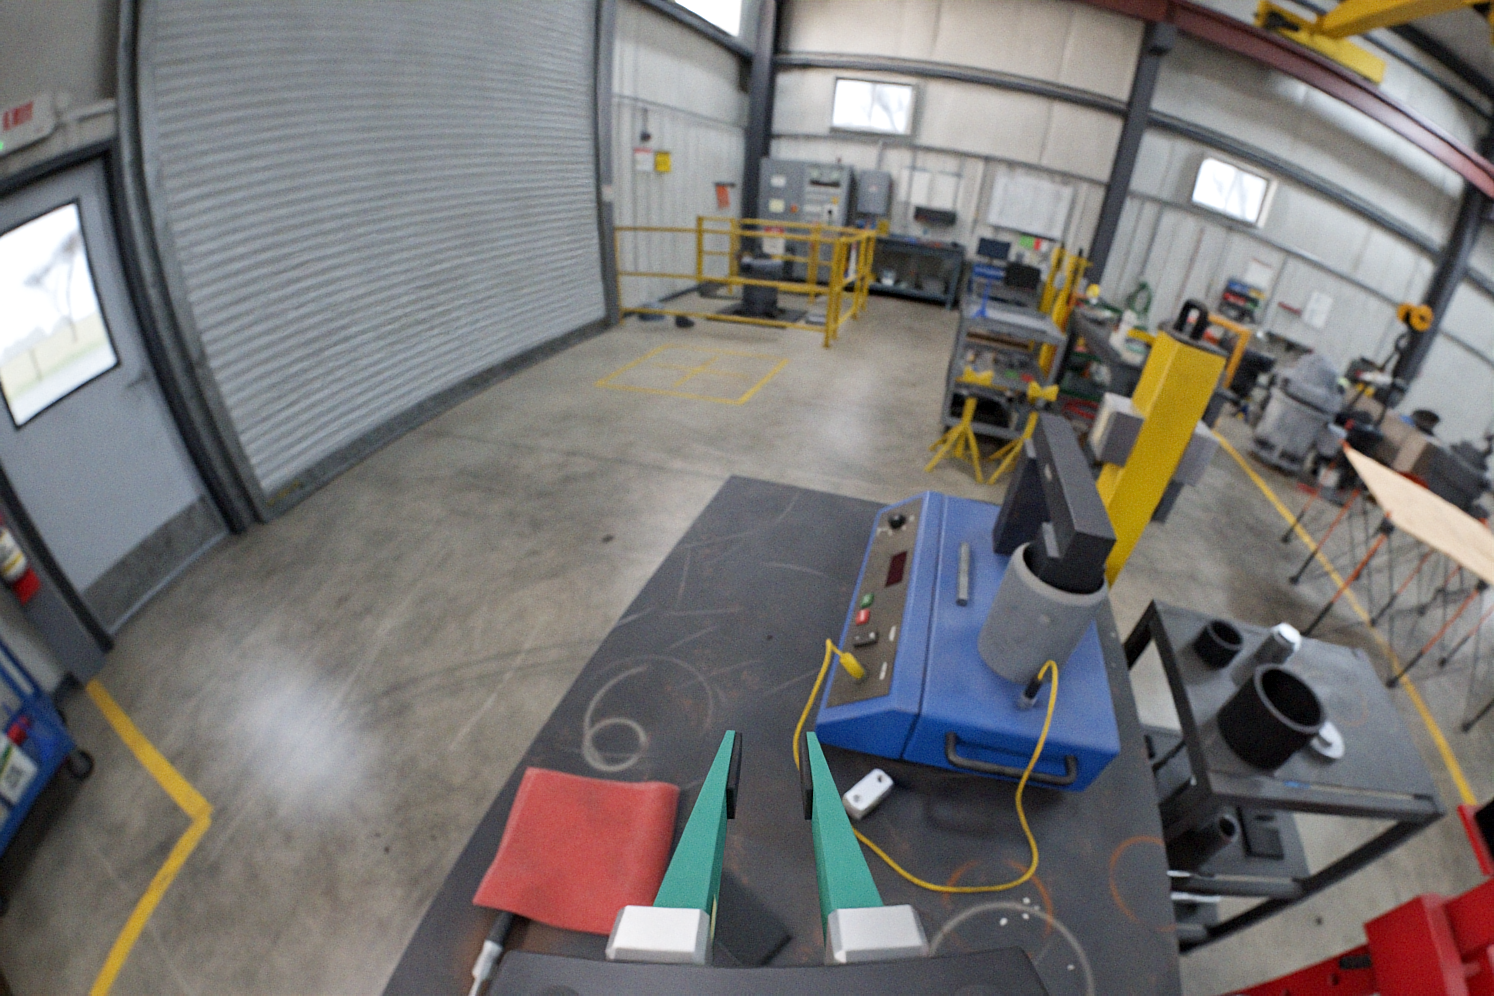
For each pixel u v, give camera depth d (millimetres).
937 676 552
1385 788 607
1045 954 430
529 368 3831
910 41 5377
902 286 7158
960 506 829
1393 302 5673
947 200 6737
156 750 1026
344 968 830
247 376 1708
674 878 87
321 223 1791
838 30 5406
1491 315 5074
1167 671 813
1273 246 5905
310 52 1178
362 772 1237
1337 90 3711
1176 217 6105
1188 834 915
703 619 727
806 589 800
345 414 2384
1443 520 1966
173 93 669
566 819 478
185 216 1063
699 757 563
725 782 124
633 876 439
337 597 1735
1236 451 4315
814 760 140
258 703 1299
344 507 2194
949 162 6378
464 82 2176
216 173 1103
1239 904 1229
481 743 1402
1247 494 3545
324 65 1297
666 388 3637
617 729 575
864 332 5468
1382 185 4731
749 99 6282
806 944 425
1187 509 3147
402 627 1683
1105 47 4865
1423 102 3557
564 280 3975
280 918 852
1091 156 5953
